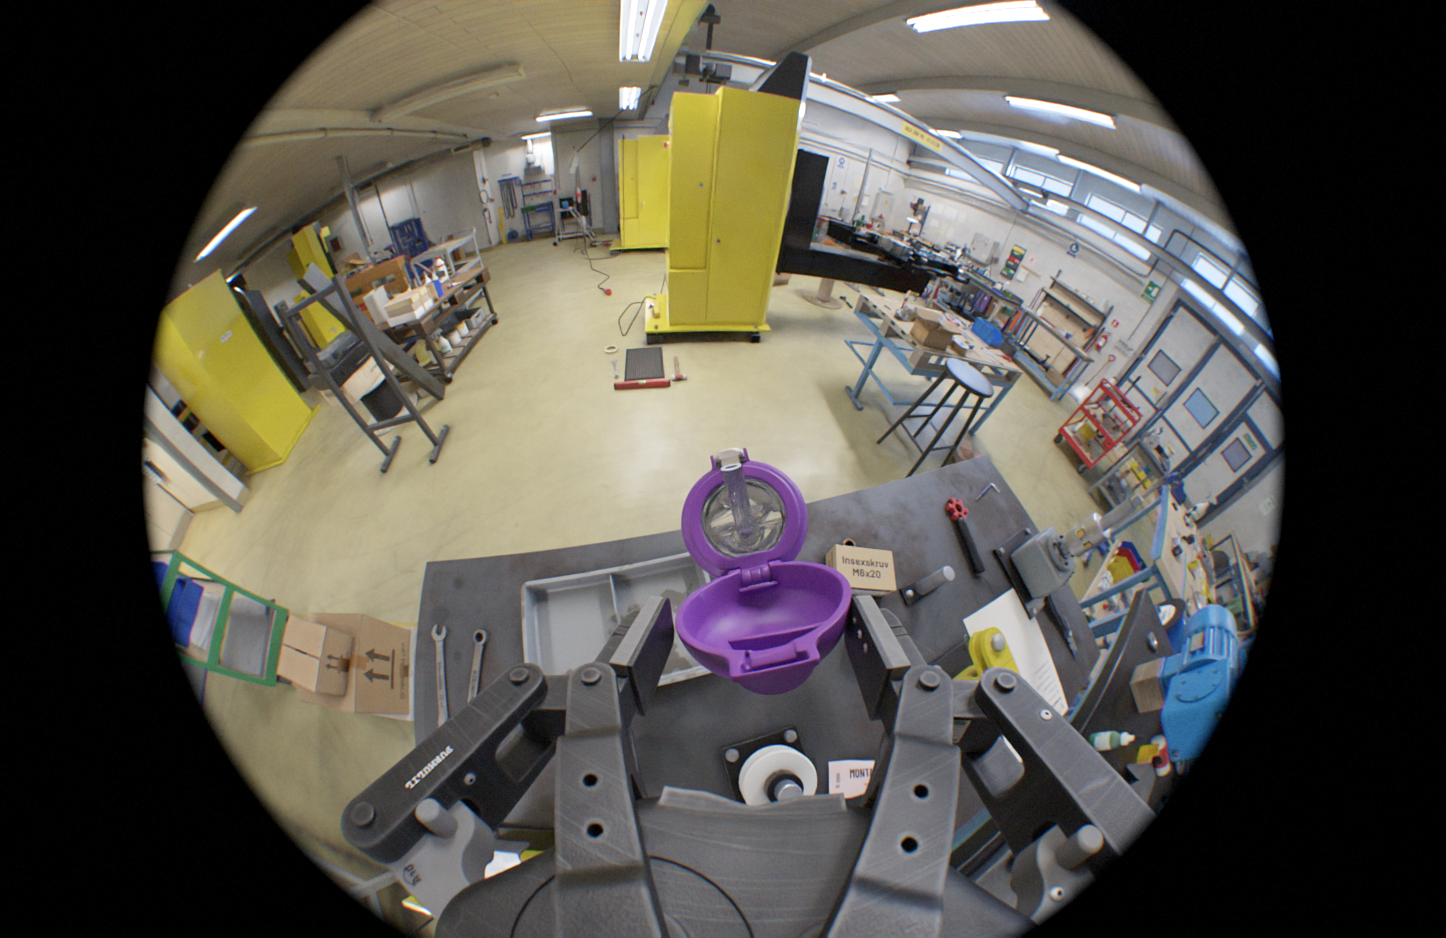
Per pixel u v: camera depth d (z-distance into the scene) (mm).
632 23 758
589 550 432
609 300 3057
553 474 1561
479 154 3695
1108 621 447
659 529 1421
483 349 2357
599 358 2291
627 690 64
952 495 553
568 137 3983
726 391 2120
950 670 324
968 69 1296
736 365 2343
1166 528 529
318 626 421
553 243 4884
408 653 743
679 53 1544
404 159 2429
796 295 3566
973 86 1488
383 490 1328
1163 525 557
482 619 338
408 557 1119
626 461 1662
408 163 2381
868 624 75
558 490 1501
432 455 1500
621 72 1678
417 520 1258
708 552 156
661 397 2027
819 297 3499
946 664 331
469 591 360
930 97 2524
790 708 311
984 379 1287
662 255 4394
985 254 4534
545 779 221
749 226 1865
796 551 152
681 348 2449
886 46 1574
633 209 3914
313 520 1062
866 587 385
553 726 53
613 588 380
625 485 1562
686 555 413
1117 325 2386
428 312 1577
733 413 1978
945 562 452
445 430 1653
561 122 3483
